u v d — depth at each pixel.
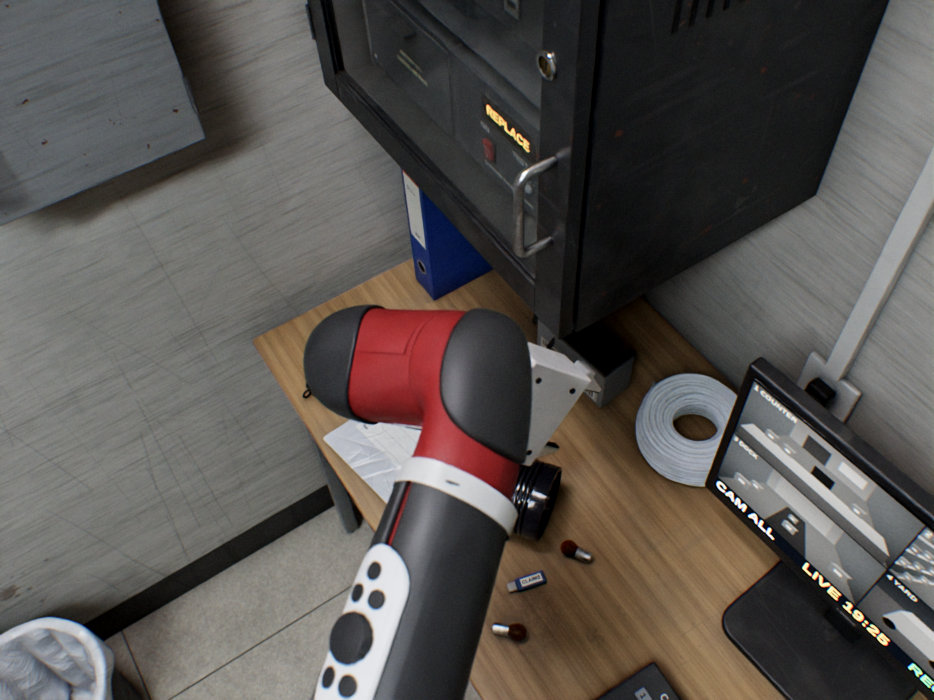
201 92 1.170
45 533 1.600
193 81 1.153
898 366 1.077
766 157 0.922
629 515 1.285
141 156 1.053
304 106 1.280
